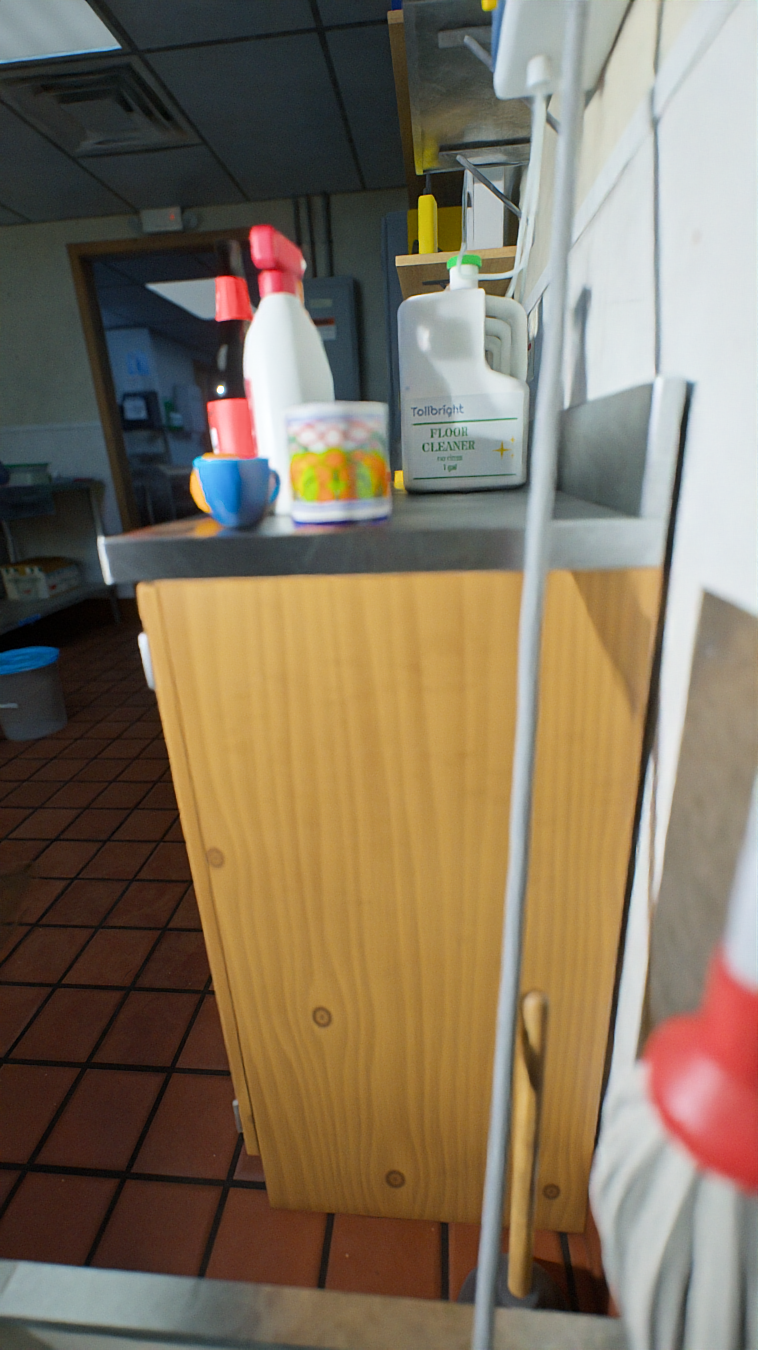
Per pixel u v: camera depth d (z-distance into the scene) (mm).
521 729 461
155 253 3219
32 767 2012
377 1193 760
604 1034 630
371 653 502
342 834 570
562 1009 623
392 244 2257
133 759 2035
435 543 465
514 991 478
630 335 555
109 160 2561
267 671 517
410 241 1801
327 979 638
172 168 2656
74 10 1732
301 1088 703
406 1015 646
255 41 1890
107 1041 1034
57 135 2370
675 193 447
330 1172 754
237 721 537
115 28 1804
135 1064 993
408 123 1469
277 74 2052
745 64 345
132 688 2689
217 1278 726
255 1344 492
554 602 473
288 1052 683
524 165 1191
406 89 1332
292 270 581
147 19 1775
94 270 3973
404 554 470
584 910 576
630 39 544
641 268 523
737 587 362
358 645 501
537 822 546
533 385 1117
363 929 609
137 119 2323
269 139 2454
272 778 555
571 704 502
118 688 2698
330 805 560
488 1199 479
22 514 2889
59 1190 823
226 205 3067
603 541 453
